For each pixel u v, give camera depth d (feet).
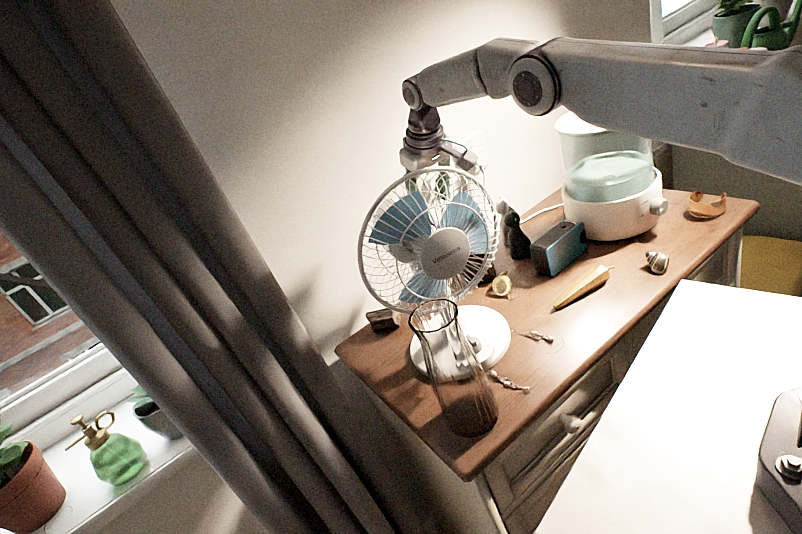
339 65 2.674
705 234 2.762
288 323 2.318
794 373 1.837
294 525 2.662
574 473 1.806
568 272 2.907
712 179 4.483
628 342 2.589
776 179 4.033
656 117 1.308
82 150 1.670
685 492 1.618
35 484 2.610
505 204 3.245
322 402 2.590
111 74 1.645
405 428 2.851
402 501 3.154
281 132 2.602
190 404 2.083
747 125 1.122
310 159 2.737
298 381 2.816
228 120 2.438
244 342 2.172
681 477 1.662
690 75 1.177
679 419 1.842
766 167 1.142
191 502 3.160
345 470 2.677
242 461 2.332
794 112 1.034
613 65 1.330
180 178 1.864
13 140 1.794
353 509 2.771
